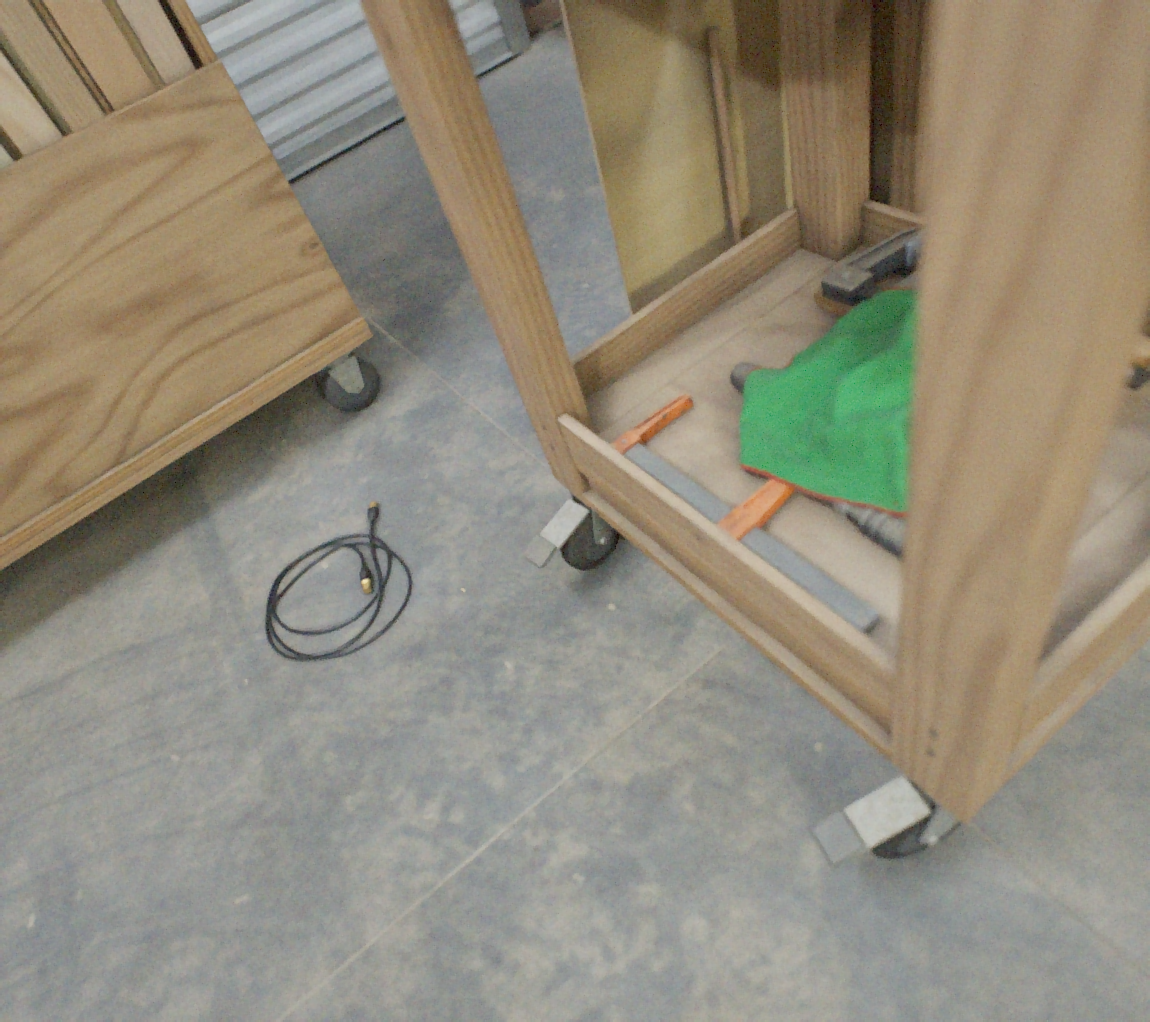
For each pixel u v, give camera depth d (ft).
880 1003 2.012
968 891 2.119
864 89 2.582
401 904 2.488
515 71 6.942
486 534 3.426
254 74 6.152
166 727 3.194
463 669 3.003
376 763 2.837
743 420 2.442
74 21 2.735
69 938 2.707
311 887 2.601
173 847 2.830
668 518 2.248
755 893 2.249
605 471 2.450
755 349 2.751
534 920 2.355
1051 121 0.738
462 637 3.101
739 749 2.529
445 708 2.912
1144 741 2.243
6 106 2.758
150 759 3.111
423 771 2.768
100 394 3.381
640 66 2.604
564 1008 2.187
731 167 2.991
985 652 1.356
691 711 2.655
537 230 5.025
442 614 3.202
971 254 0.896
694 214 3.091
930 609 1.414
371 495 3.788
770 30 2.834
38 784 3.175
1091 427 0.985
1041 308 0.865
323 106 6.544
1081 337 0.848
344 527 3.691
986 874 2.133
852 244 2.950
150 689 3.349
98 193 3.019
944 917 2.095
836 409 2.233
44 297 3.089
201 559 3.807
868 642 1.766
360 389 4.145
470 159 1.938
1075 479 1.051
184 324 3.433
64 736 3.304
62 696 3.456
